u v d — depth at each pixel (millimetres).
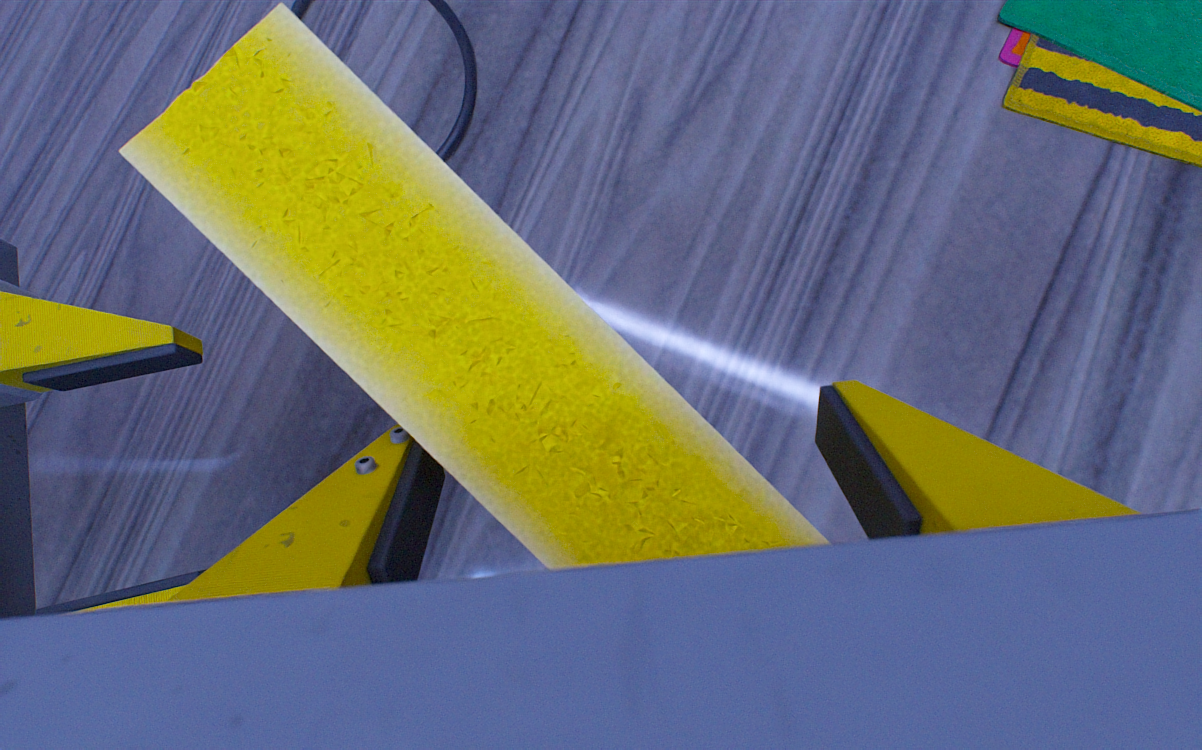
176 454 348
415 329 74
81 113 393
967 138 316
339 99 74
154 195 377
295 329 350
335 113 74
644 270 328
